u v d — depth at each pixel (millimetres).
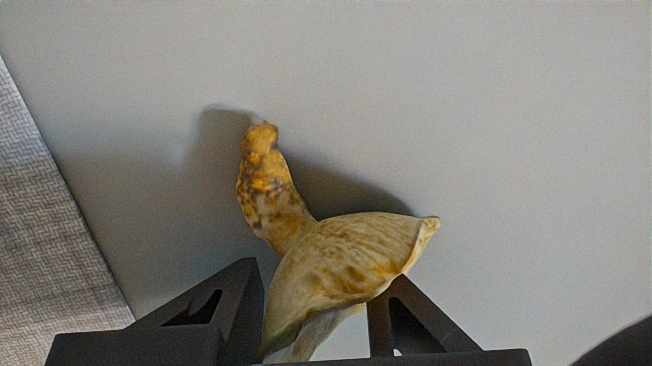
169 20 141
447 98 150
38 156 156
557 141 155
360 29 142
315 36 142
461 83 148
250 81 148
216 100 150
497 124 153
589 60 145
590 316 183
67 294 177
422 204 165
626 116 152
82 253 170
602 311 182
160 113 152
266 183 144
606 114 152
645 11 139
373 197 164
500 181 161
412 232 131
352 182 161
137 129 154
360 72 147
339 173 160
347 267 126
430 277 176
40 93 150
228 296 130
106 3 139
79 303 179
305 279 127
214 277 140
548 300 180
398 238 131
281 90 149
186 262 174
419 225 132
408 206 165
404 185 162
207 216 167
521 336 187
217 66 146
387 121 153
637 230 168
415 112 152
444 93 149
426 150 157
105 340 105
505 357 97
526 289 178
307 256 131
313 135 155
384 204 165
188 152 157
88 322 182
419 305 135
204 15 140
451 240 170
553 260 173
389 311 142
